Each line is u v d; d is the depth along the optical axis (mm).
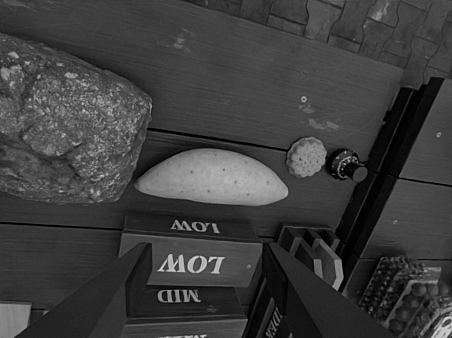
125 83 263
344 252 486
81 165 239
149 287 390
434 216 444
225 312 379
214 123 340
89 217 350
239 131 352
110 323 72
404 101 398
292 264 96
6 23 255
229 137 352
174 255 341
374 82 369
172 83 311
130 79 299
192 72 311
